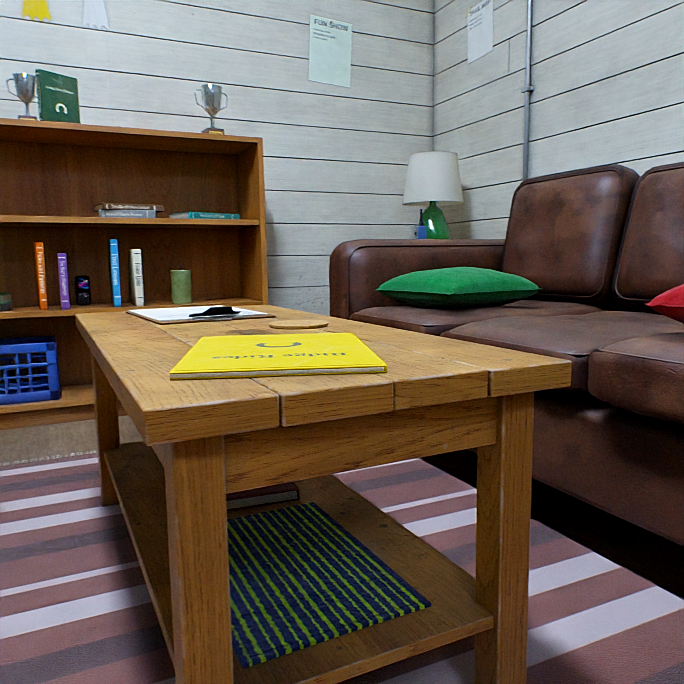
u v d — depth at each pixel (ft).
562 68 7.167
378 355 2.317
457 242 6.698
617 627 2.922
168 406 1.557
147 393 1.711
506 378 2.030
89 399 6.895
